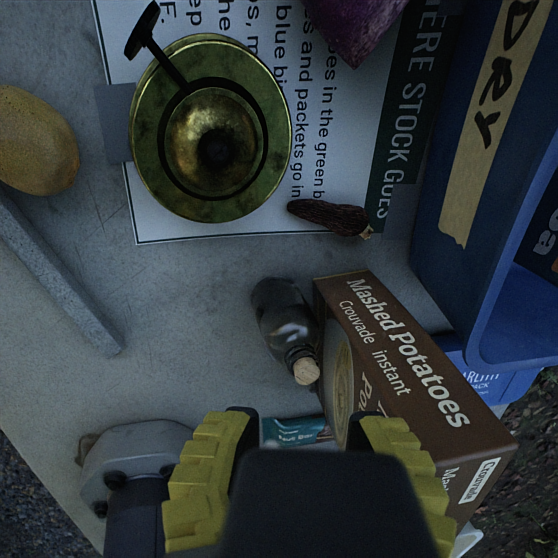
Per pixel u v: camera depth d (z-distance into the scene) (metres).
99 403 0.349
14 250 0.219
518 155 0.139
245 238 0.246
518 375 0.320
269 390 0.356
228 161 0.161
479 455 0.143
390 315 0.219
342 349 0.232
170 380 0.336
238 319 0.295
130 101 0.178
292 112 0.188
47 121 0.157
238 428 0.129
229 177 0.170
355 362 0.211
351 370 0.222
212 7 0.154
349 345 0.216
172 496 0.104
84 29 0.157
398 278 0.275
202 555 0.075
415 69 0.176
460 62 0.165
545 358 0.203
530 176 0.129
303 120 0.192
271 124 0.163
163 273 0.260
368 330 0.213
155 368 0.324
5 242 0.214
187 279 0.266
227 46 0.140
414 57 0.172
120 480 0.352
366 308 0.229
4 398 0.332
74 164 0.177
